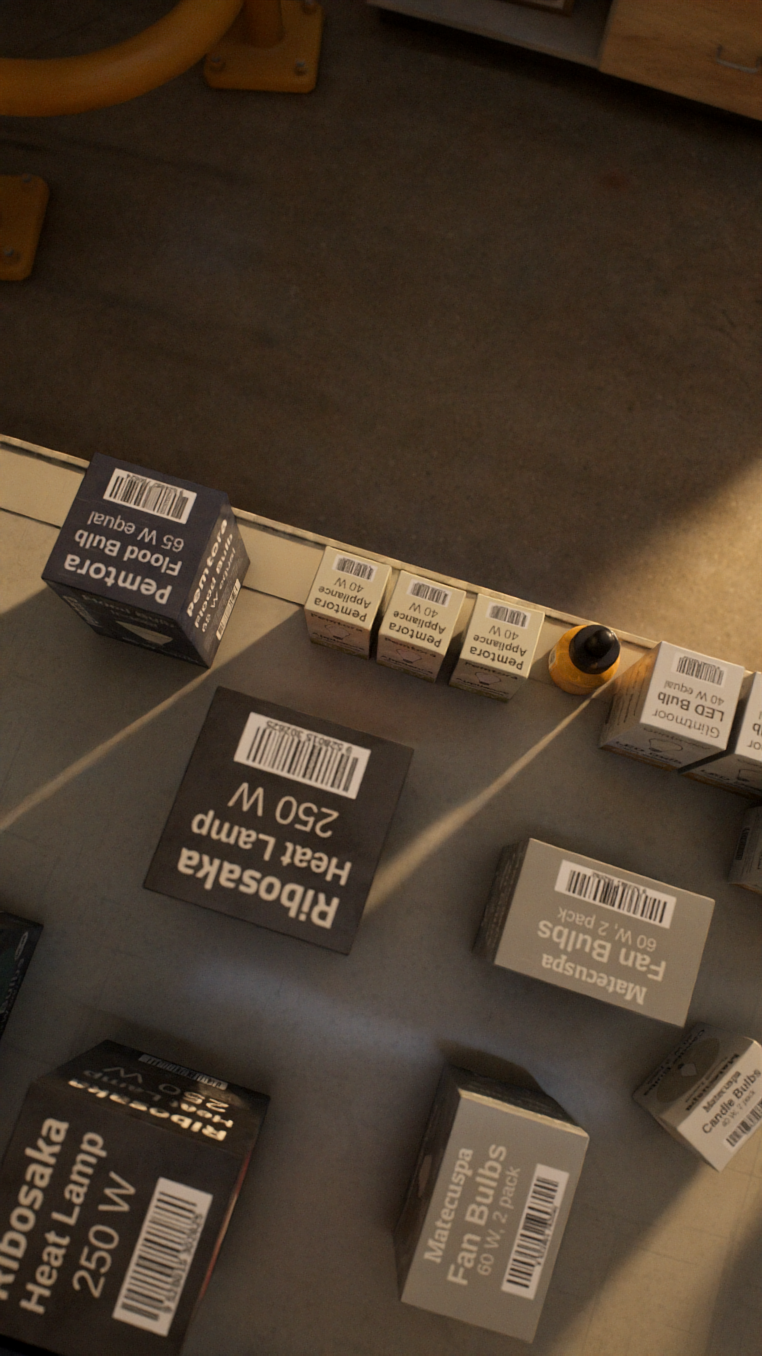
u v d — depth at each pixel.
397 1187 0.672
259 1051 0.690
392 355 1.771
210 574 0.664
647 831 0.736
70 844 0.719
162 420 1.726
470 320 1.794
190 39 1.460
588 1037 0.700
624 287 1.821
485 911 0.707
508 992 0.705
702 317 1.812
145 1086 0.597
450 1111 0.598
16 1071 0.681
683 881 0.728
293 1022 0.696
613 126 1.911
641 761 0.744
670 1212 0.673
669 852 0.733
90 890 0.712
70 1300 0.502
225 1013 0.695
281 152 1.869
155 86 1.484
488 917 0.679
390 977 0.705
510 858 0.666
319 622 0.692
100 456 0.644
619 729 0.689
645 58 1.759
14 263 1.751
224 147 1.868
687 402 1.769
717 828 0.738
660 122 1.918
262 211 1.835
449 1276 0.554
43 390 1.732
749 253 1.851
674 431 1.754
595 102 1.924
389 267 1.814
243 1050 0.690
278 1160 0.674
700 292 1.825
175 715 0.745
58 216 1.820
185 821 0.564
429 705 0.753
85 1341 0.498
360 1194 0.670
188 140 1.869
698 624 1.670
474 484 1.717
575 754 0.748
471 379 1.765
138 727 0.741
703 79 1.762
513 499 1.713
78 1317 0.501
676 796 0.743
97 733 0.739
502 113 1.909
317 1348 0.646
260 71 1.874
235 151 1.866
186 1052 0.688
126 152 1.859
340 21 1.953
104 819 0.725
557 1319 0.655
